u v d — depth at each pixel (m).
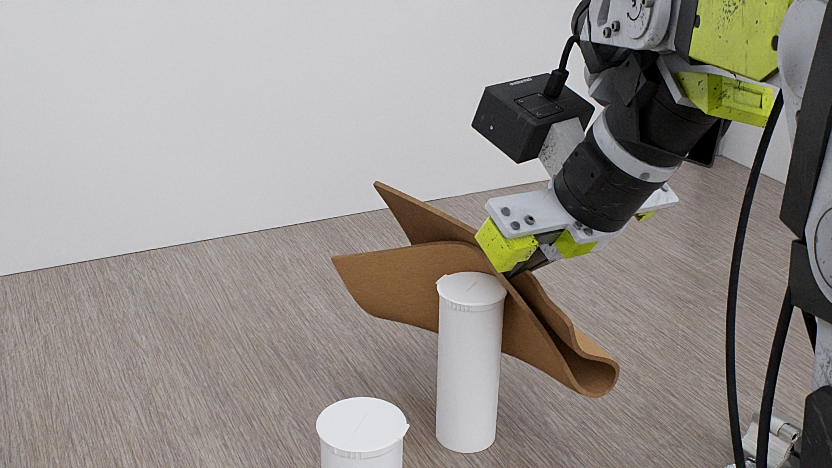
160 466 0.724
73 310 0.937
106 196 1.015
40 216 0.992
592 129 0.571
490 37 1.142
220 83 1.020
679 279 1.015
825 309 0.365
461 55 1.135
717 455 0.746
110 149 0.996
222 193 1.072
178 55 0.988
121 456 0.735
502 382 0.834
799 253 0.378
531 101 0.606
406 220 0.787
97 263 1.030
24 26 0.913
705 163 0.562
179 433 0.762
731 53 0.415
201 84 1.011
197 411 0.789
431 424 0.777
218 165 1.056
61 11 0.922
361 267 0.779
